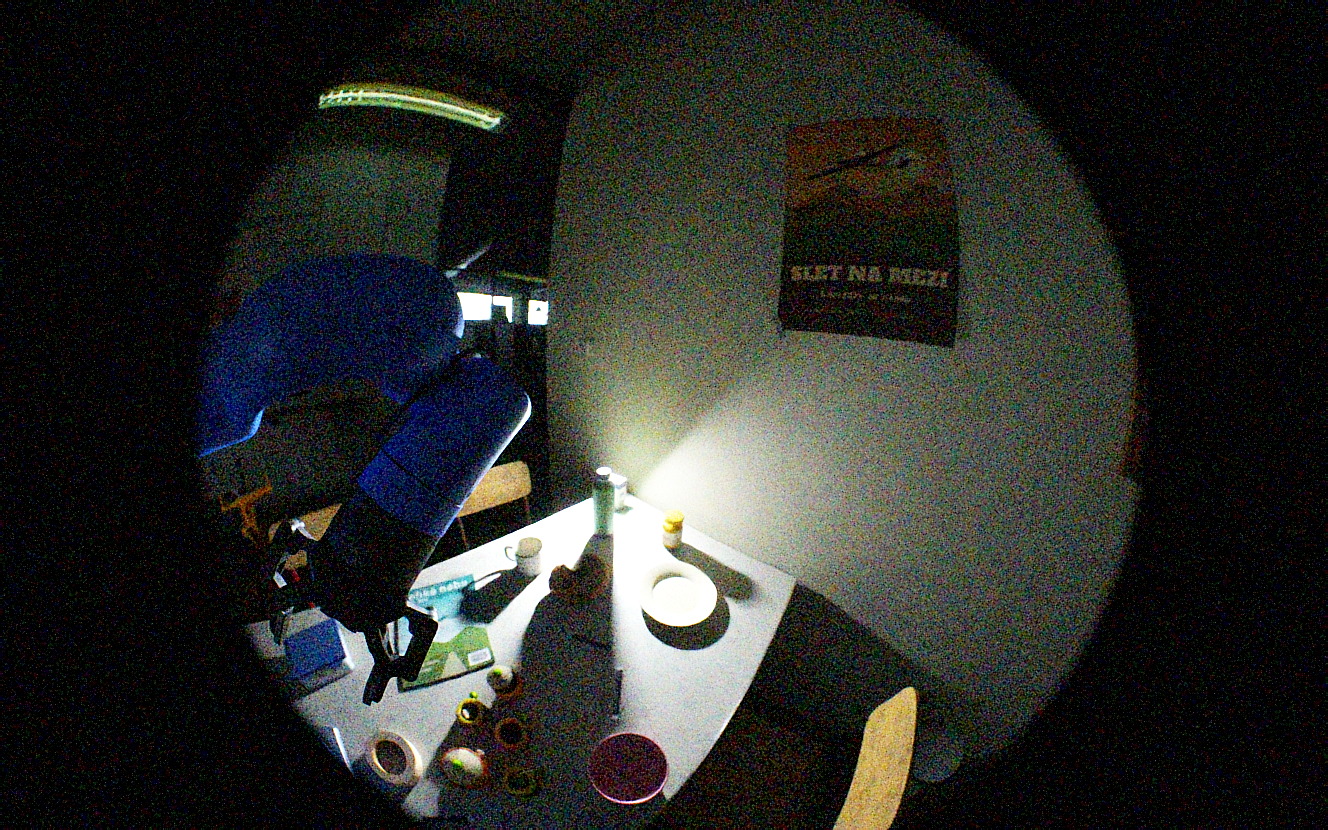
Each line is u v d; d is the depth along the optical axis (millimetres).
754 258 684
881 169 442
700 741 325
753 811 277
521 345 3984
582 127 1003
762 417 748
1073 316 238
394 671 109
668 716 370
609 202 968
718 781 365
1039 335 312
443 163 1483
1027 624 309
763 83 526
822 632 707
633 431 1074
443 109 961
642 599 621
